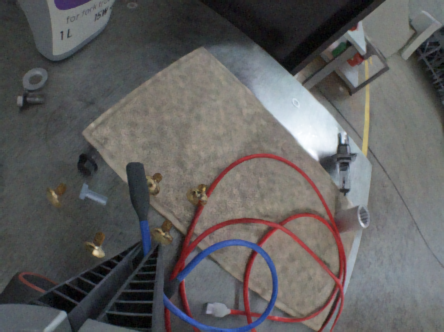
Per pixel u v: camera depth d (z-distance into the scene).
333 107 2.192
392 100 3.570
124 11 0.279
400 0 1.630
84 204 0.190
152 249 0.151
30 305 0.061
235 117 0.297
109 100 0.232
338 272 0.296
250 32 0.769
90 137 0.207
